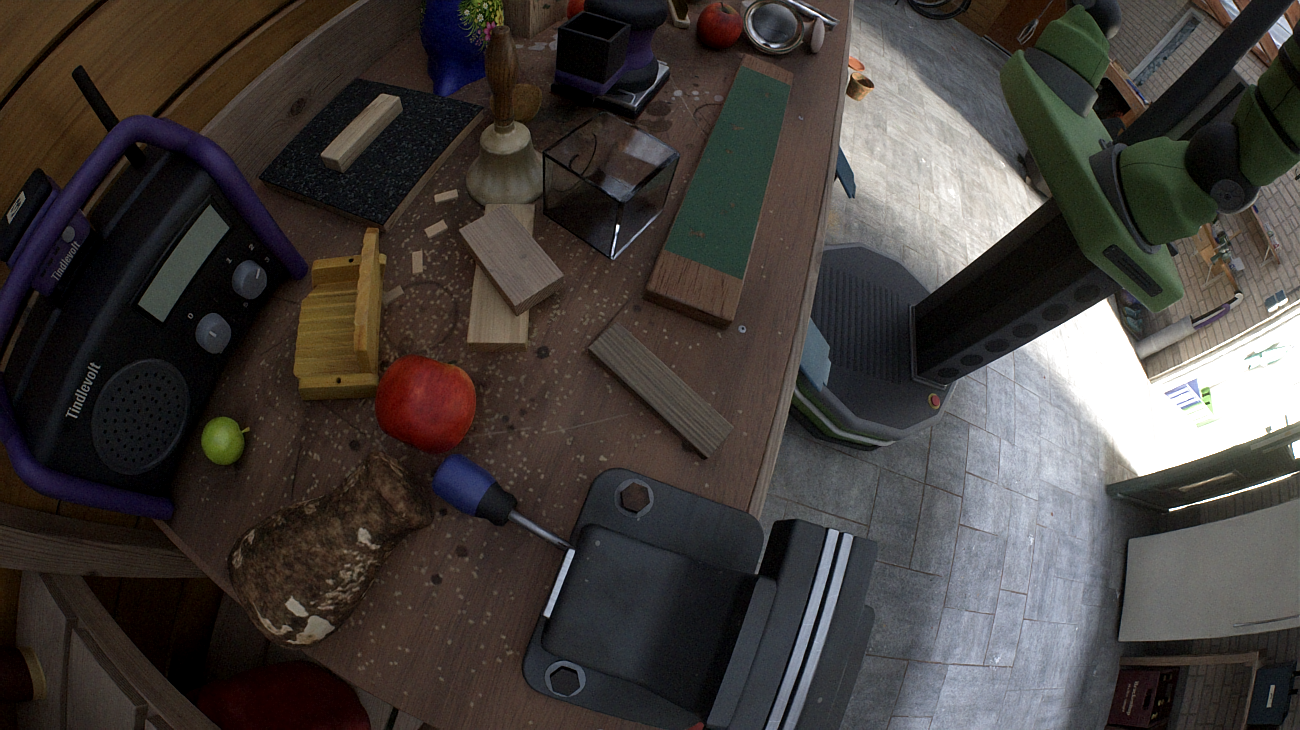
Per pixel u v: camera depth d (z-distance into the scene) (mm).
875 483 1327
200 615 366
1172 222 335
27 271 73
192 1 165
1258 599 561
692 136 466
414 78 430
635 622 214
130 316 150
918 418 1144
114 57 121
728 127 455
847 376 1144
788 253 427
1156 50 2040
